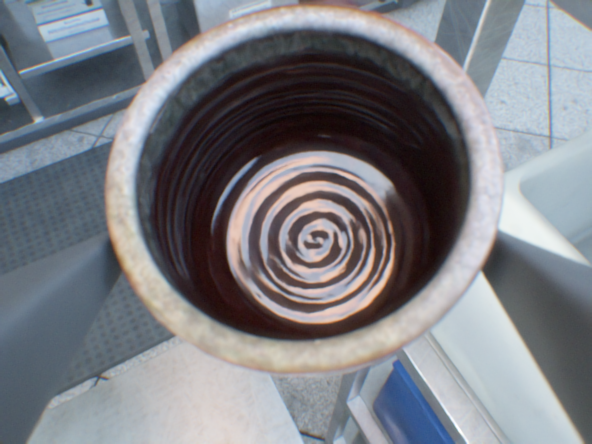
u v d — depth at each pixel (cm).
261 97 15.4
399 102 14.0
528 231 28.9
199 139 15.1
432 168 14.7
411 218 17.0
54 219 162.0
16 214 163.2
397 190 17.3
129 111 12.1
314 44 13.2
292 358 9.9
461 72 11.5
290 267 17.0
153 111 12.2
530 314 9.6
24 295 8.5
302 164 18.1
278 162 18.1
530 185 31.3
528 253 10.2
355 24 12.2
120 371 135.7
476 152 10.9
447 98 11.5
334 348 9.9
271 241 17.4
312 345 10.0
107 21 167.8
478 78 24.8
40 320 8.5
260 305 16.7
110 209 11.4
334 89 15.2
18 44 164.6
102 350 138.2
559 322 8.5
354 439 105.3
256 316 16.4
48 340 8.7
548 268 9.3
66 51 162.5
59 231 159.5
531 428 37.9
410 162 16.4
